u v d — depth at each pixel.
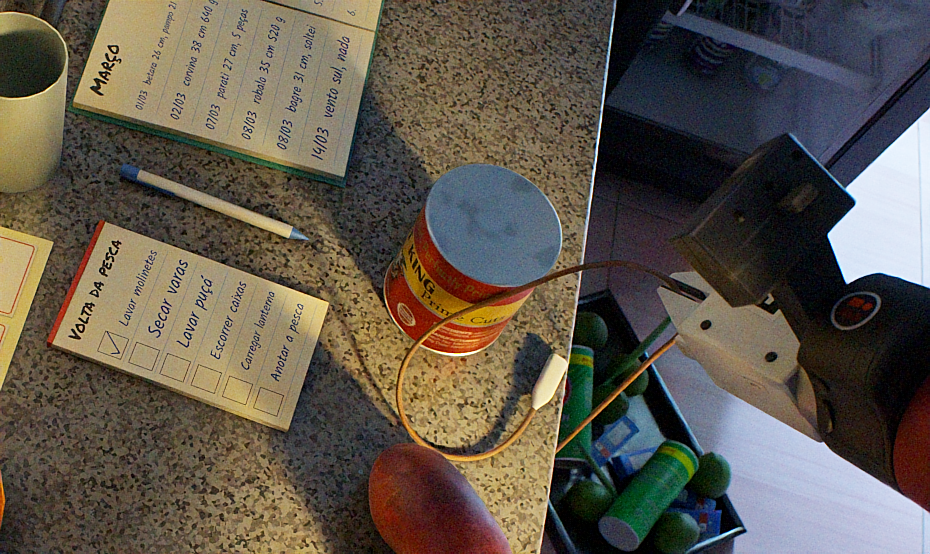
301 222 0.882
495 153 0.932
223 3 0.945
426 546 0.719
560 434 1.795
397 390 0.816
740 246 0.527
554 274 0.744
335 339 0.847
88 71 0.901
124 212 0.866
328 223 0.885
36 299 0.829
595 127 0.956
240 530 0.782
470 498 0.726
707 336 0.642
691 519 1.753
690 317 0.660
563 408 1.802
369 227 0.888
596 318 1.886
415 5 0.983
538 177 0.928
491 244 0.774
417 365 0.847
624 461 1.835
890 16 1.567
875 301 0.524
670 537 1.741
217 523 0.782
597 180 2.085
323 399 0.827
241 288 0.846
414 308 0.827
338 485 0.803
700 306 0.660
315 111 0.913
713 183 1.954
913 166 2.208
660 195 2.092
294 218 0.883
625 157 1.962
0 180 0.847
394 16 0.975
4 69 0.844
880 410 0.515
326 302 0.851
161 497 0.784
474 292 0.776
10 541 0.759
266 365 0.825
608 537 1.771
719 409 1.932
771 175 0.524
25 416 0.794
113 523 0.773
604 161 2.032
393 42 0.964
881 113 1.724
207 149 0.896
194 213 0.873
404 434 0.824
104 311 0.825
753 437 1.919
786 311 0.564
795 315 0.559
